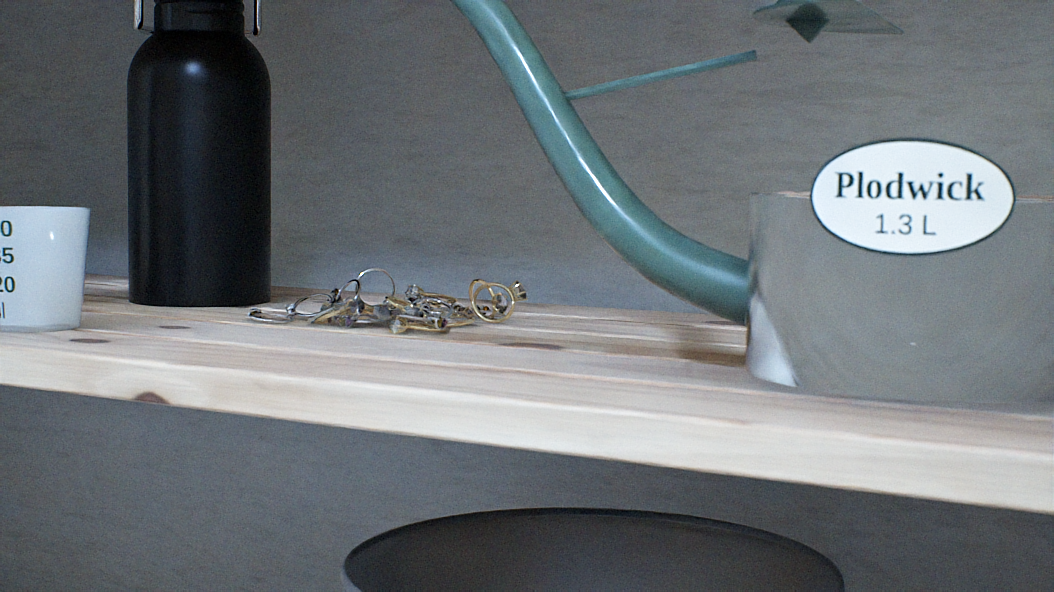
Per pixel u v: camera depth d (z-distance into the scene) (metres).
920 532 0.738
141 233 0.758
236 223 0.758
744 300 0.516
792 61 0.755
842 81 0.743
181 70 0.742
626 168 0.807
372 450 0.907
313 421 0.506
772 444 0.422
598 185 0.536
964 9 0.710
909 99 0.727
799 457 0.418
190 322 0.680
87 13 1.004
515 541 0.697
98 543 1.033
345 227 0.906
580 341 0.626
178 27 0.754
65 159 1.024
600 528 0.702
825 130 0.749
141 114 0.752
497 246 0.852
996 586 0.721
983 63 0.708
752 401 0.466
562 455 0.839
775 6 0.475
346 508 0.920
